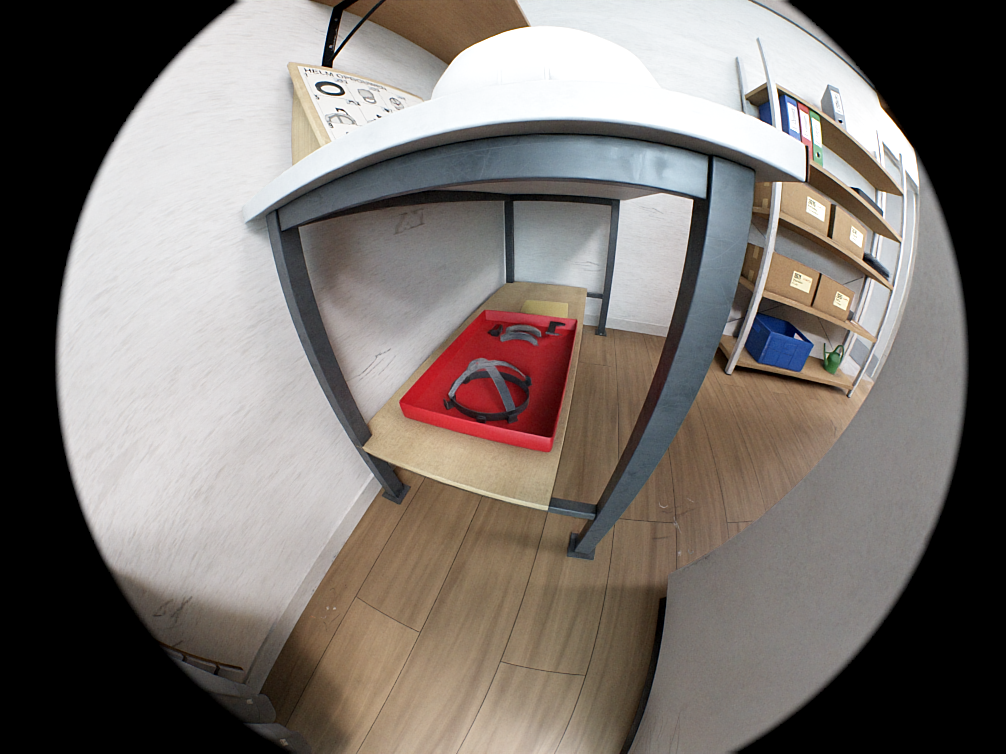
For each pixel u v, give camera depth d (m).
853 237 0.421
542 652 0.319
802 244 0.811
